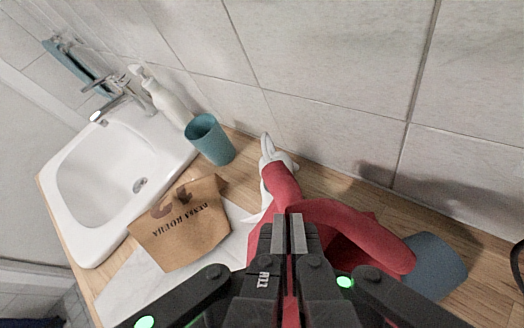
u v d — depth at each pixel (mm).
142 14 373
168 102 497
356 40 187
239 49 292
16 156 1188
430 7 141
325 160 395
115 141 809
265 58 275
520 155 182
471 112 178
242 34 265
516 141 175
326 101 270
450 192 266
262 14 224
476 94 165
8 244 1297
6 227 1263
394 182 321
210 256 386
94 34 633
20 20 980
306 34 212
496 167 203
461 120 188
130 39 496
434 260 229
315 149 385
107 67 887
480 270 261
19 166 1211
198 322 84
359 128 274
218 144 435
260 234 111
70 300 1509
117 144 816
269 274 78
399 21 158
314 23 198
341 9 175
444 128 203
